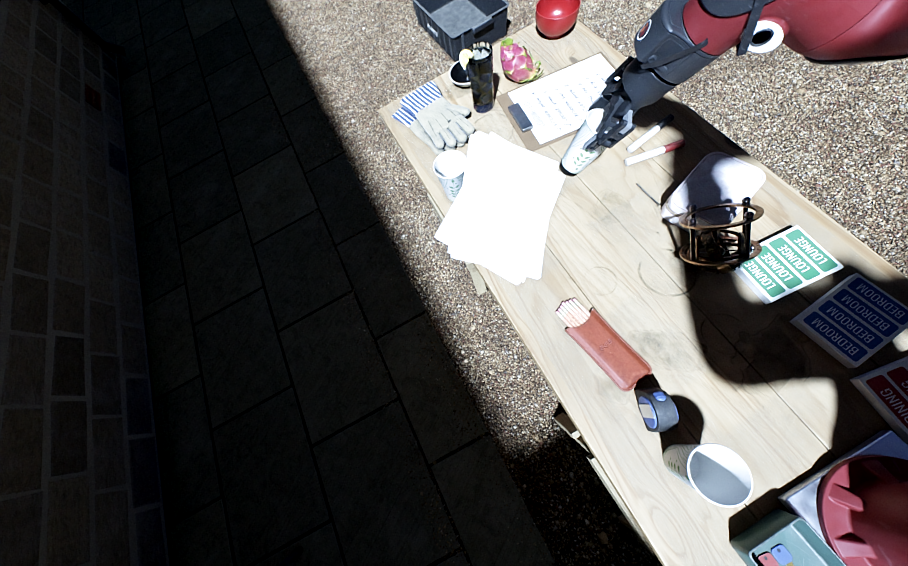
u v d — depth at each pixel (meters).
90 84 2.453
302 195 1.943
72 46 2.486
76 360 1.437
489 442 1.294
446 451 1.313
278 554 1.301
